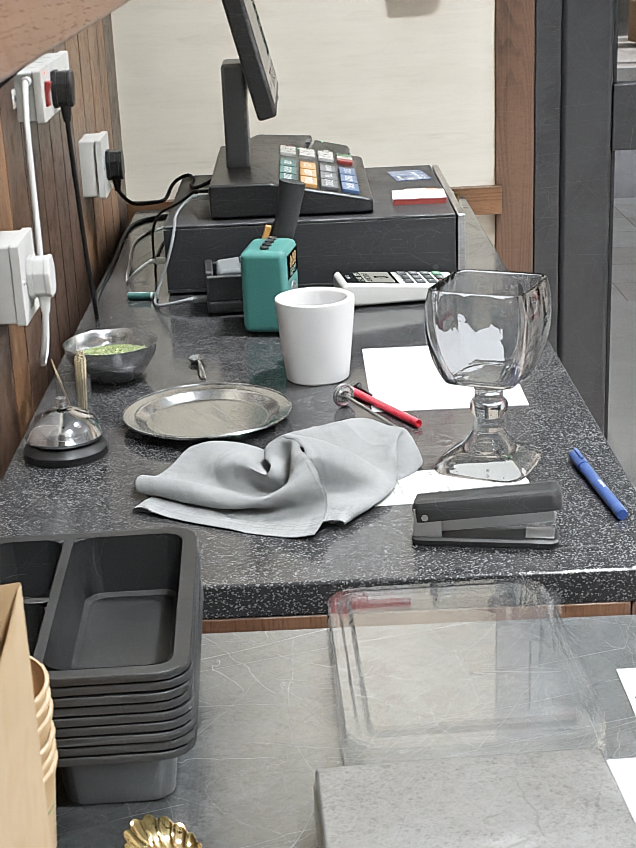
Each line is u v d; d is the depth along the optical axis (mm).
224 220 2098
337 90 2688
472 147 2725
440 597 1214
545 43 2661
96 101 2390
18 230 1591
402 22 2650
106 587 1115
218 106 2694
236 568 1239
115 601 1106
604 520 1300
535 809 863
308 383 1693
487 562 1229
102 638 1051
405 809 868
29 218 1764
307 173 2169
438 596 1213
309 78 2680
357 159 2393
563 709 1043
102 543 1107
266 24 2648
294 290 1726
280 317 1682
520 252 2785
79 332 1950
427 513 1257
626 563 1216
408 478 1412
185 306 2053
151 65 2669
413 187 2273
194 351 1845
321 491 1316
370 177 2369
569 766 903
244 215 2096
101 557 1110
